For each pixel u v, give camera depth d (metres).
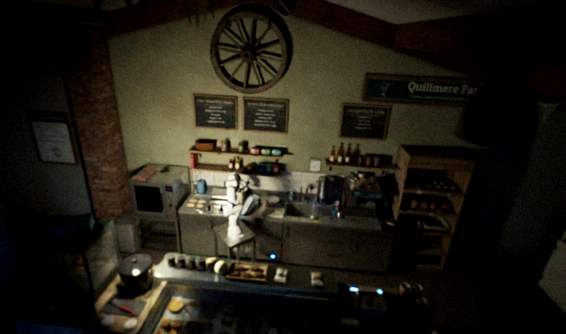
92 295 2.762
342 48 3.934
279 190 4.769
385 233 4.156
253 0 3.707
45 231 2.756
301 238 4.304
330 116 4.276
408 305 2.922
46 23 2.980
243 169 4.574
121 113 4.528
